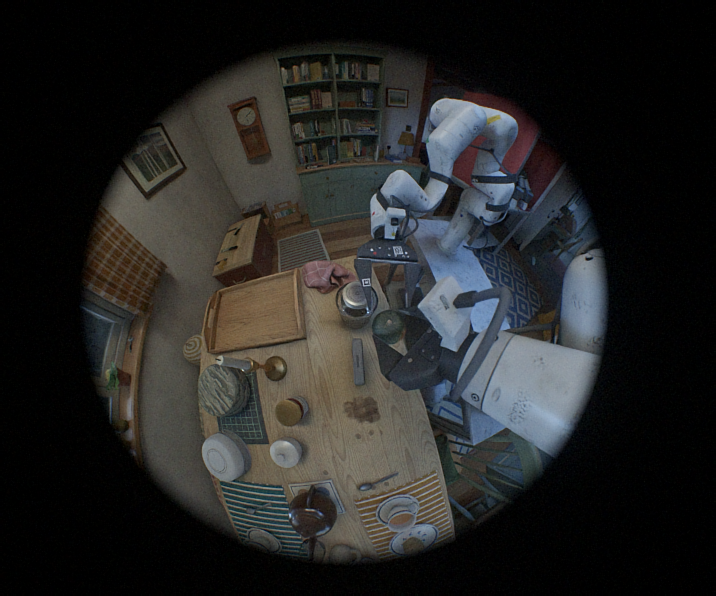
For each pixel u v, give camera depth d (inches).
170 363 20.84
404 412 15.21
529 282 56.44
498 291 2.36
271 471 11.69
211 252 43.72
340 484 11.13
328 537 6.51
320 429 14.75
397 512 7.36
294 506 7.38
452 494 20.94
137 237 15.03
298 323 18.88
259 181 59.12
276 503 9.14
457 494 20.46
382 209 12.80
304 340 20.09
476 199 14.44
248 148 42.75
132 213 12.58
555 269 61.63
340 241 71.12
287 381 17.58
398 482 10.77
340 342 19.81
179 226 28.00
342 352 19.19
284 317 21.42
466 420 13.17
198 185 33.98
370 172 56.59
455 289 3.92
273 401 16.33
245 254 44.76
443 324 3.80
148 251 16.12
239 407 14.02
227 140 35.76
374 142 51.74
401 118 42.61
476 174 11.79
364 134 44.97
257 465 11.92
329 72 21.57
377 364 18.26
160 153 14.41
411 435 13.73
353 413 15.57
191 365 26.78
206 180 38.01
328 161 49.87
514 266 62.15
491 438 11.29
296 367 18.43
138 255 14.23
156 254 20.81
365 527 7.37
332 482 11.08
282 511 8.52
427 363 5.63
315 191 60.11
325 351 19.33
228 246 48.13
